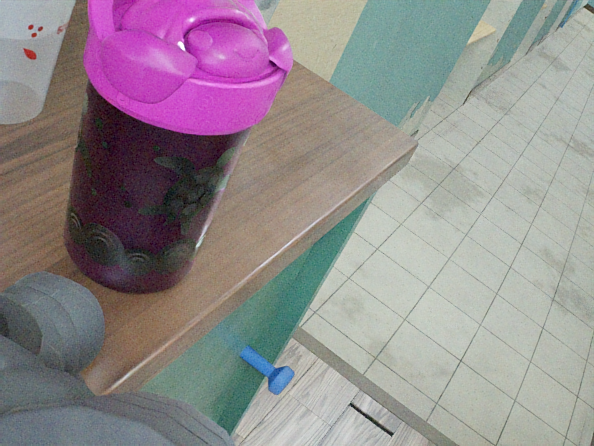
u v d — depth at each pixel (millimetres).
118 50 210
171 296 307
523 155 3006
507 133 3138
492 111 3291
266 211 387
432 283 1935
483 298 1979
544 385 1768
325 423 1389
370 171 471
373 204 2139
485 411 1600
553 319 2045
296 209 400
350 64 1292
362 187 451
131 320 286
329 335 1604
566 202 2806
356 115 532
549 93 4057
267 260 354
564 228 2594
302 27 979
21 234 296
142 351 276
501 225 2383
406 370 1611
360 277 1825
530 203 2634
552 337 1965
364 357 1591
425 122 2818
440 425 1507
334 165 457
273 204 395
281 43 247
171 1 223
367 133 515
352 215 587
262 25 272
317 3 967
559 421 1671
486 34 2750
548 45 5262
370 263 1891
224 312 335
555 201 2761
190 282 319
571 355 1931
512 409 1642
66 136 366
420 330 1750
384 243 1995
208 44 216
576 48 5803
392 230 2067
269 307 628
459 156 2692
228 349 588
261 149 436
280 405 1382
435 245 2099
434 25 1673
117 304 290
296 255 399
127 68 211
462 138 2851
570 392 1788
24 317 67
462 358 1726
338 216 435
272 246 365
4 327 63
